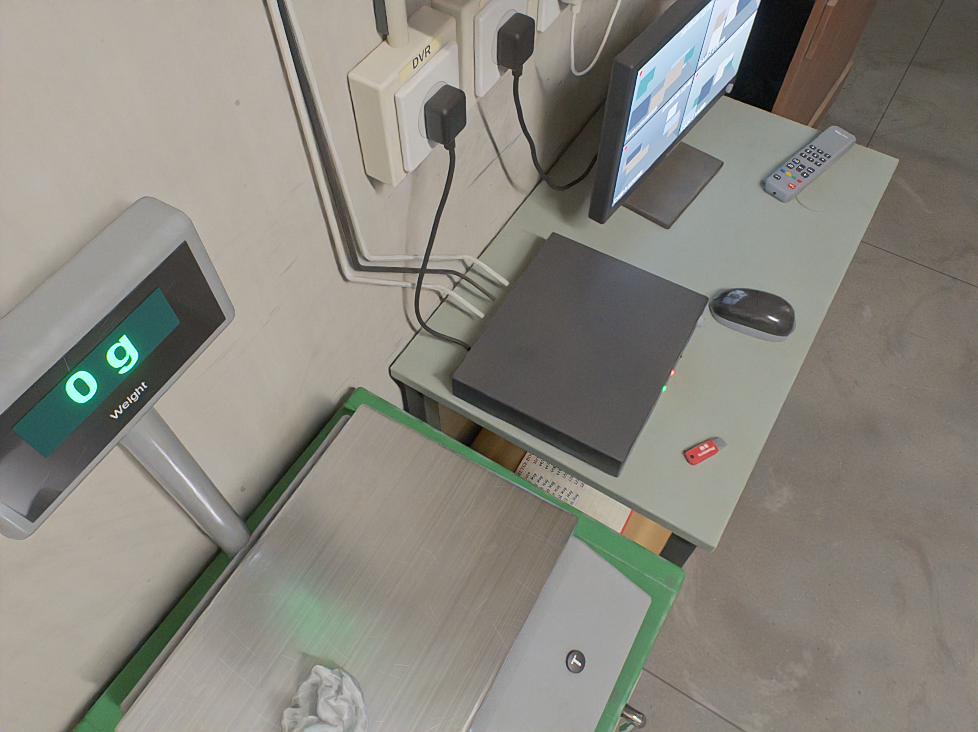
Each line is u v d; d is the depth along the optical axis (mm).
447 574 626
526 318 920
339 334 796
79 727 660
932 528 1645
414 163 675
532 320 919
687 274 1020
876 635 1526
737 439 888
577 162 1133
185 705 573
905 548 1621
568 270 961
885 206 2148
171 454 503
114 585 652
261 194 584
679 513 839
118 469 586
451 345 956
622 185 957
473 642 597
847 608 1553
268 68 529
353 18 585
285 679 583
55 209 434
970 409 1802
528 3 756
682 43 860
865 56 2503
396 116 632
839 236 1057
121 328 406
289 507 656
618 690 677
